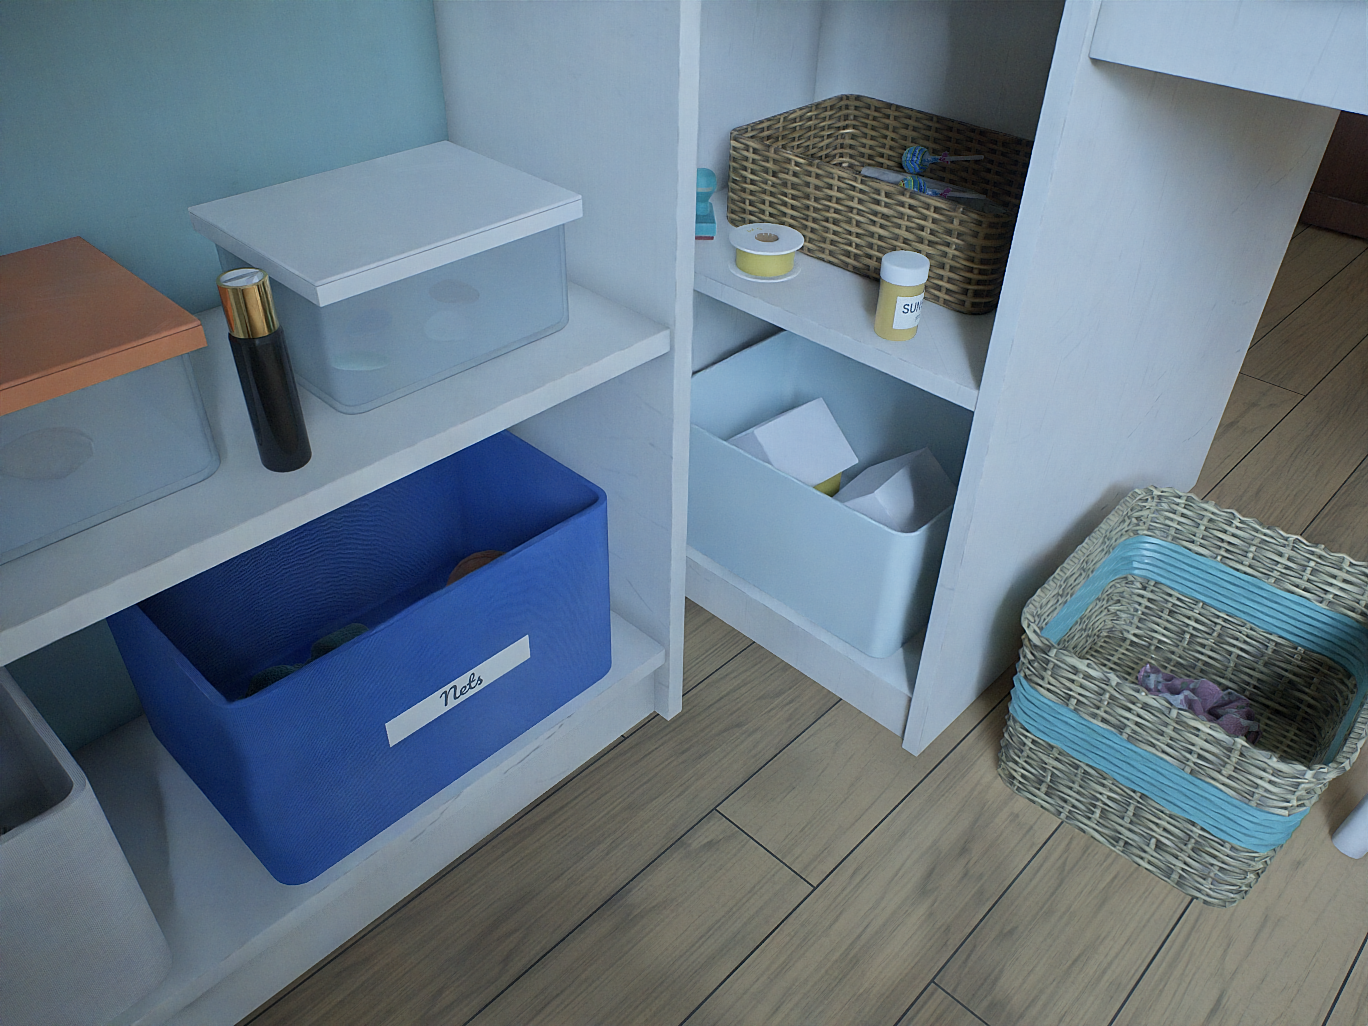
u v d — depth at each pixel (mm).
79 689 887
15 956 643
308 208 720
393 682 779
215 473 651
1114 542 1079
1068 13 650
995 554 956
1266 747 1066
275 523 630
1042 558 1068
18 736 808
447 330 783
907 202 903
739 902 920
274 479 647
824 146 1129
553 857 951
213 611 920
